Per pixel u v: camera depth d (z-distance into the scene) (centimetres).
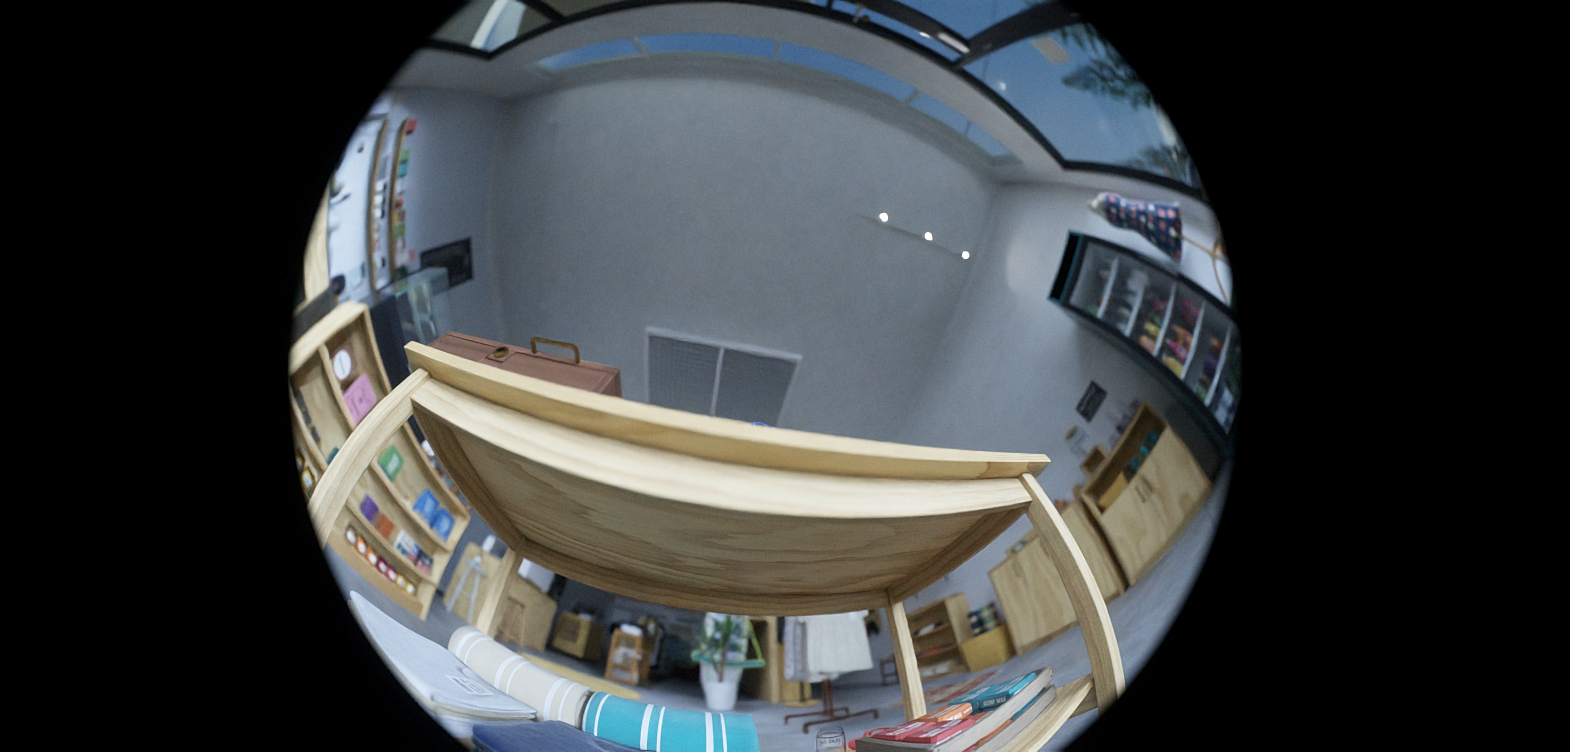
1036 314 189.4
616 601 721.9
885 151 219.2
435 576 51.5
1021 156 140.2
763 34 107.6
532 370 30.8
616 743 11.2
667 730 17.9
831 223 263.9
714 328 325.2
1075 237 101.7
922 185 235.5
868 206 252.8
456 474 29.6
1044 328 179.3
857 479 31.7
